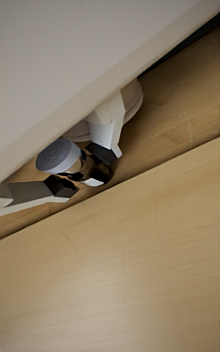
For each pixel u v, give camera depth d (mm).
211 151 56
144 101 121
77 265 57
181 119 89
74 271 57
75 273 56
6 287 69
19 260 75
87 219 67
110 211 63
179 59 130
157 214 53
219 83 90
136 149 95
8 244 87
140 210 57
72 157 51
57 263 62
